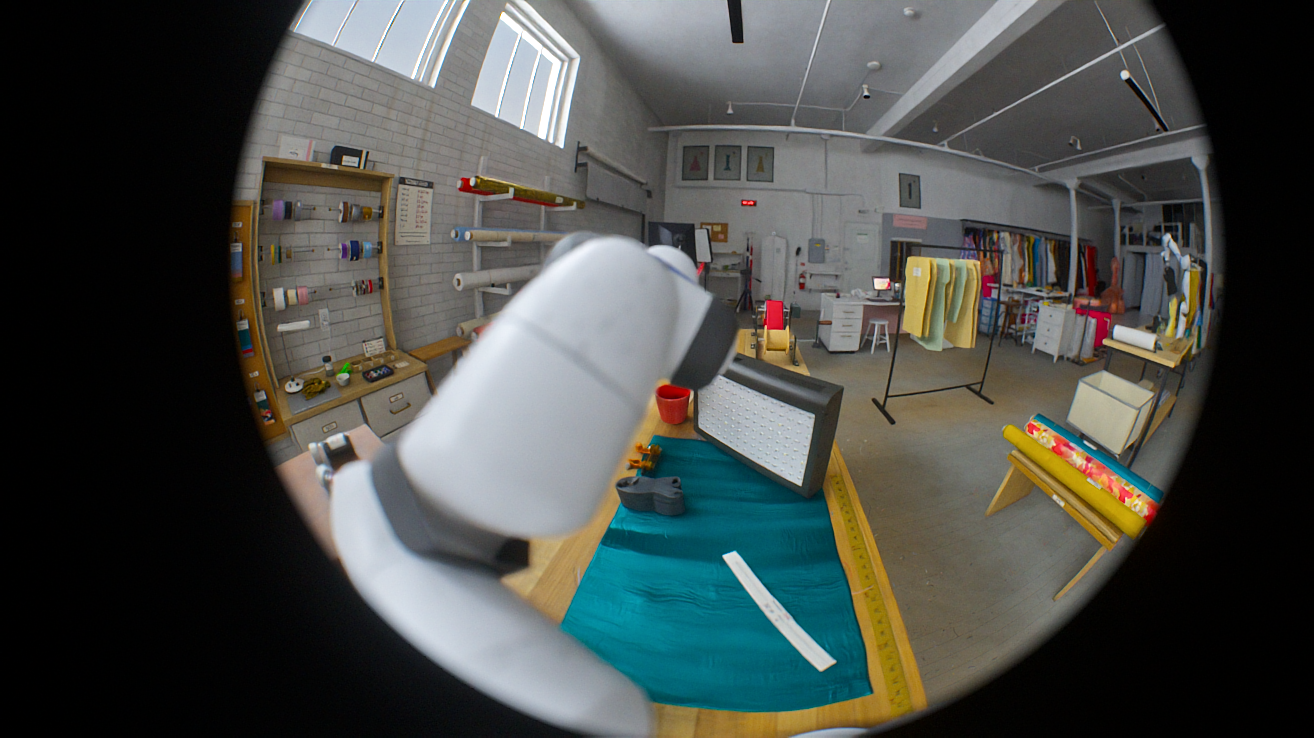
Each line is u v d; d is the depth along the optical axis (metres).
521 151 2.294
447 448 0.075
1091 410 0.774
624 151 4.649
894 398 2.596
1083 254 5.735
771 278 6.928
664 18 2.882
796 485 0.525
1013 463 0.850
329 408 0.341
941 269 2.214
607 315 0.153
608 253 0.185
